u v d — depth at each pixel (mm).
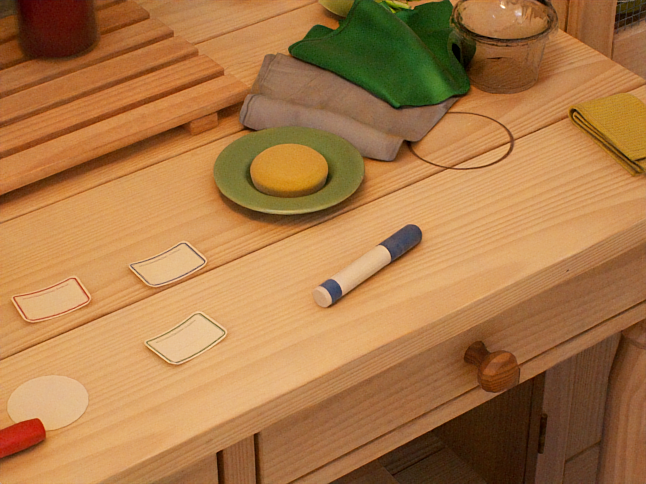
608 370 1942
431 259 1258
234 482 1202
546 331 1350
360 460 1284
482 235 1283
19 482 1068
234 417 1119
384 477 1732
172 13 1581
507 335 1318
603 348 1909
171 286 1238
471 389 1333
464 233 1285
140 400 1131
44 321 1202
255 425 1136
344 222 1299
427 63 1449
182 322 1198
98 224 1300
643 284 1403
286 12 1584
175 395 1135
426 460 1962
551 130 1405
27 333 1191
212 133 1407
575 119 1407
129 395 1136
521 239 1278
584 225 1292
